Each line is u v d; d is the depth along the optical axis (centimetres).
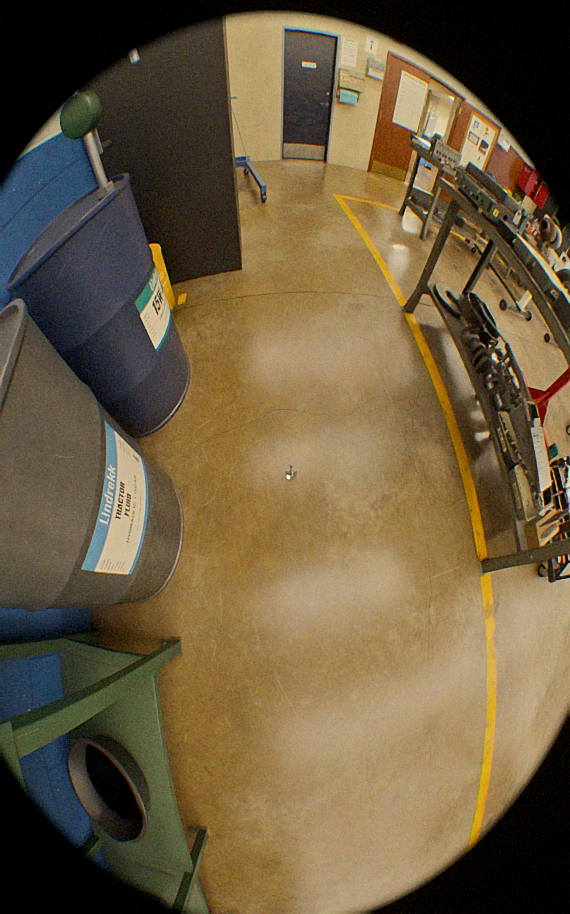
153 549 72.4
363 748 69.5
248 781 65.8
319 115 213.4
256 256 159.8
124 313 63.6
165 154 76.1
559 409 129.2
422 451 109.9
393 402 118.5
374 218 198.1
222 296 143.7
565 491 56.8
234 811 60.0
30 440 24.5
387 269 160.7
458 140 169.4
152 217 105.2
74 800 32.7
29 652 40.9
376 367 125.5
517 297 191.3
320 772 67.0
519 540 70.6
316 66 140.7
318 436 111.8
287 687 79.8
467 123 130.8
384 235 184.1
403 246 179.9
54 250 32.3
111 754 40.9
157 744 51.7
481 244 179.0
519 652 72.1
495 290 181.2
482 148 146.2
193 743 70.7
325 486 104.6
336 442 110.9
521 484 76.1
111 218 42.3
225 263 146.8
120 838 28.6
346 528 99.0
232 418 114.7
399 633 84.7
